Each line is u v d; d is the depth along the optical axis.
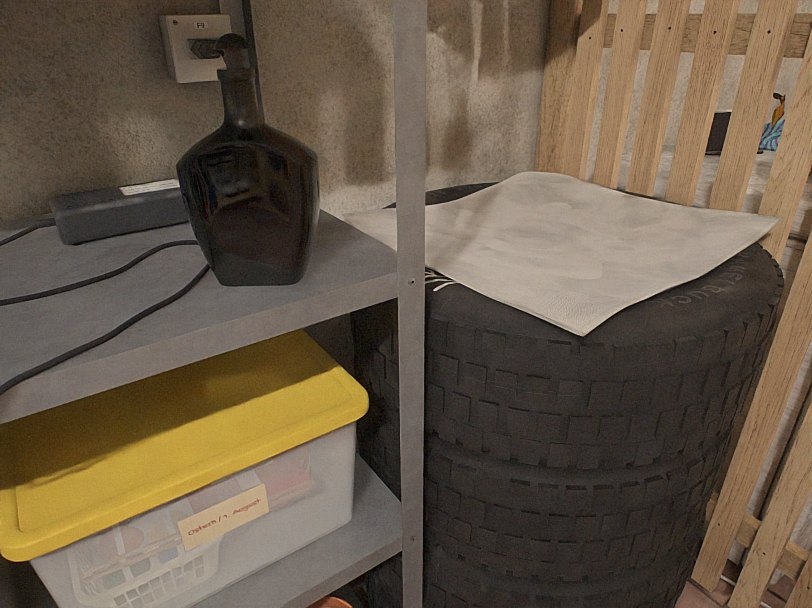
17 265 0.614
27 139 0.741
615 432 0.652
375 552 0.752
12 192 0.754
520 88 1.192
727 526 1.129
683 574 0.886
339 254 0.630
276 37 0.867
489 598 0.826
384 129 1.041
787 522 1.022
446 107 1.102
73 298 0.541
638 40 1.021
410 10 0.481
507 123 1.205
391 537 0.770
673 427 0.664
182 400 0.698
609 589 0.813
